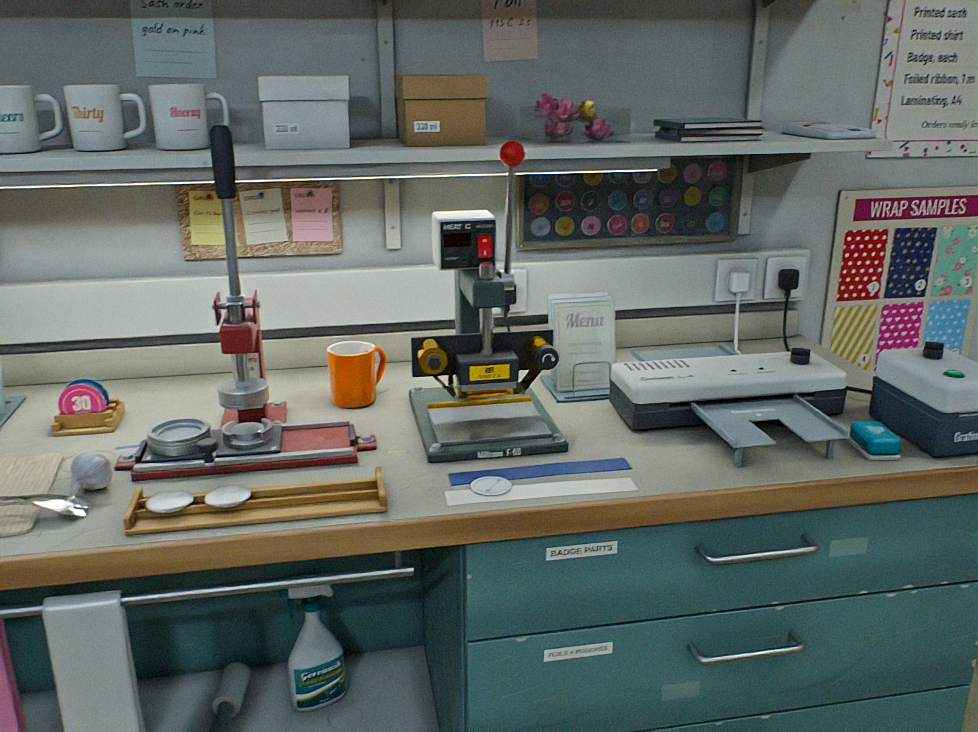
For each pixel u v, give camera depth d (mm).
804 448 1324
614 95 1641
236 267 1241
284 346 1657
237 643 1791
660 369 1428
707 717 1340
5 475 1238
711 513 1197
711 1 1619
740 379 1385
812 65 1693
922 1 1688
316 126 1374
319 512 1126
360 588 1803
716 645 1298
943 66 1738
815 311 1865
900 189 1802
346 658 1838
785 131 1618
